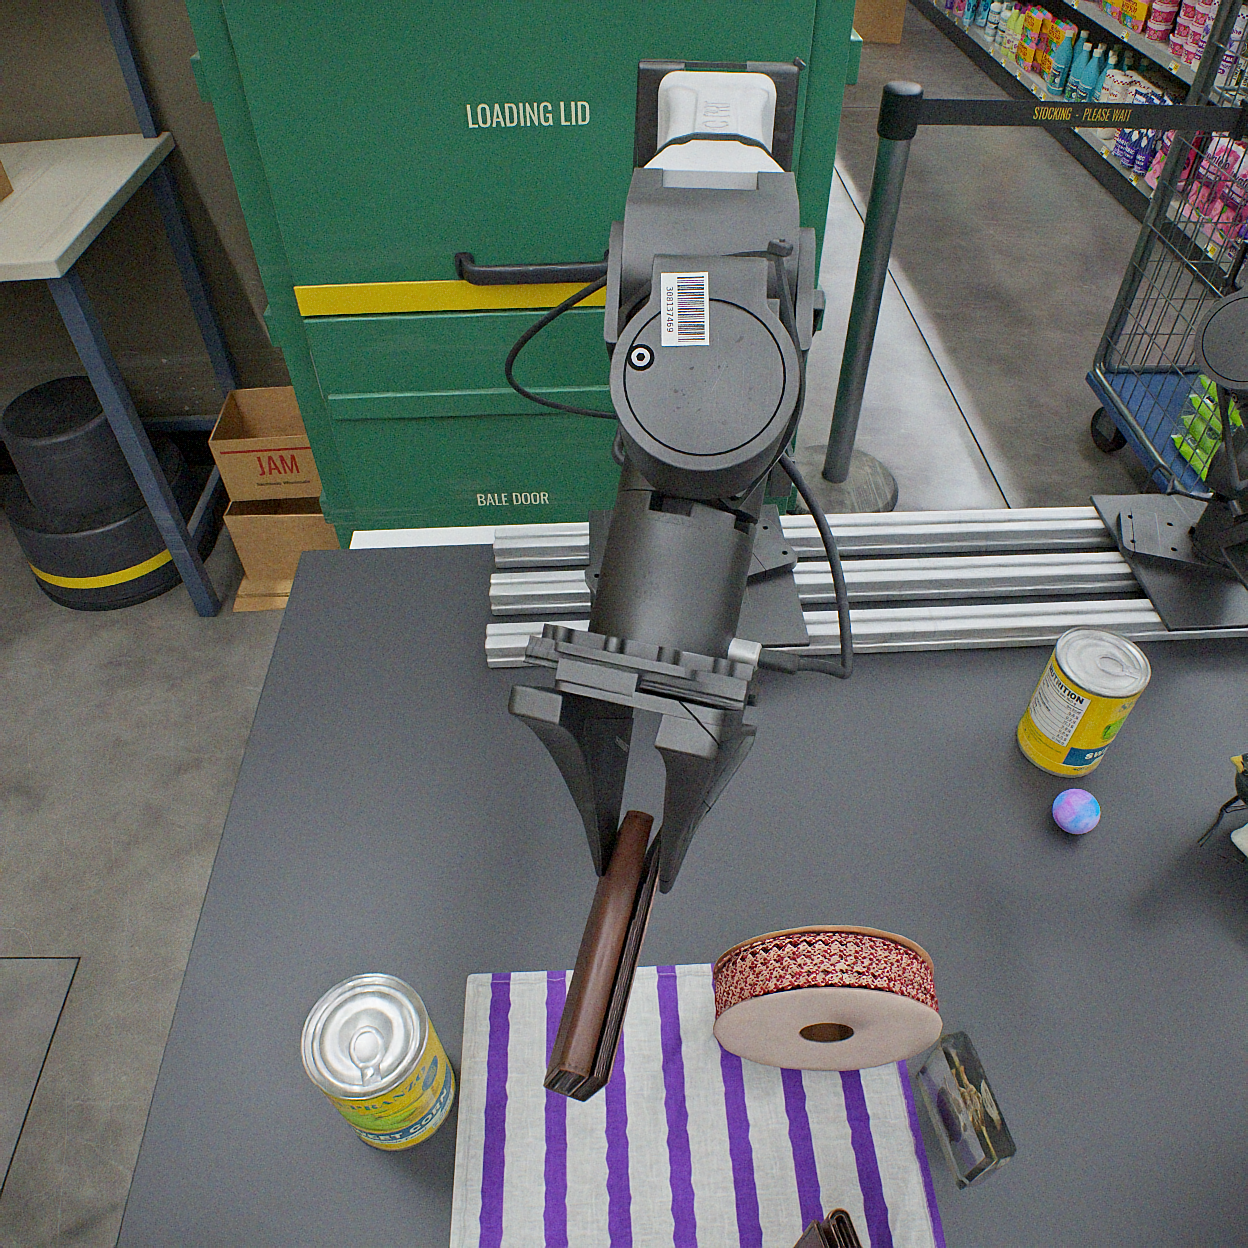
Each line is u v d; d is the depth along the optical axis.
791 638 0.844
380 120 1.220
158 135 1.837
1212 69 1.883
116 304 2.140
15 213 1.588
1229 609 0.867
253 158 1.274
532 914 0.700
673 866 0.386
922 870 0.723
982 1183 0.569
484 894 0.712
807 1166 0.578
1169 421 2.279
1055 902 0.702
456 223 1.327
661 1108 0.603
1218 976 0.658
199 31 1.154
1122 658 0.732
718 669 0.319
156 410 2.354
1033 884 0.713
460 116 1.221
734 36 1.163
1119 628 0.871
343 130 1.227
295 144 1.236
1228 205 3.001
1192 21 3.220
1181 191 3.353
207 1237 0.549
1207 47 1.854
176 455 2.145
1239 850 0.730
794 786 0.778
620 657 0.319
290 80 1.177
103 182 1.675
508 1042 0.633
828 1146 0.586
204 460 2.471
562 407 0.699
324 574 0.959
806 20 1.152
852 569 0.918
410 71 1.178
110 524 1.987
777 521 0.957
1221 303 0.521
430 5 1.123
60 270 1.465
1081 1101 0.602
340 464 1.661
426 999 0.655
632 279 0.352
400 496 1.673
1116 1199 0.560
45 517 1.992
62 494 1.959
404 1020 0.540
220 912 0.700
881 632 0.859
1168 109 1.739
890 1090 0.609
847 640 0.353
